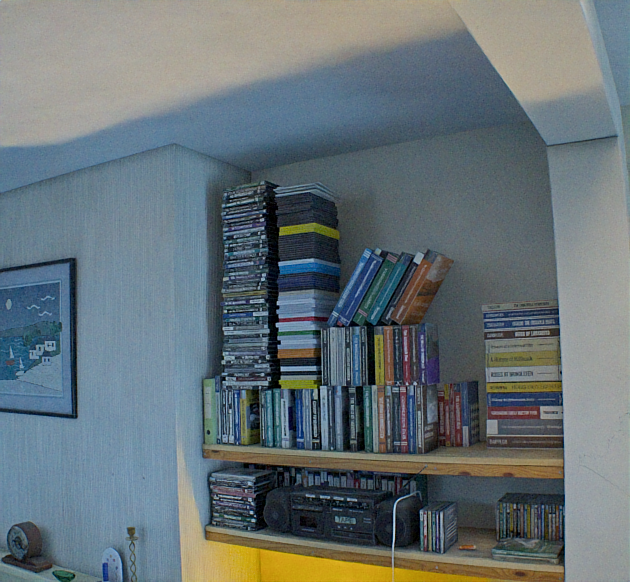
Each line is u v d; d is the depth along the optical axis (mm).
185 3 1334
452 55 1624
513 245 2109
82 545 2376
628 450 1573
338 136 2254
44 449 2515
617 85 1792
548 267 2046
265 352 2195
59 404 2470
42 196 2619
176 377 2188
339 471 2206
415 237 2285
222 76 1723
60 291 2491
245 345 2236
